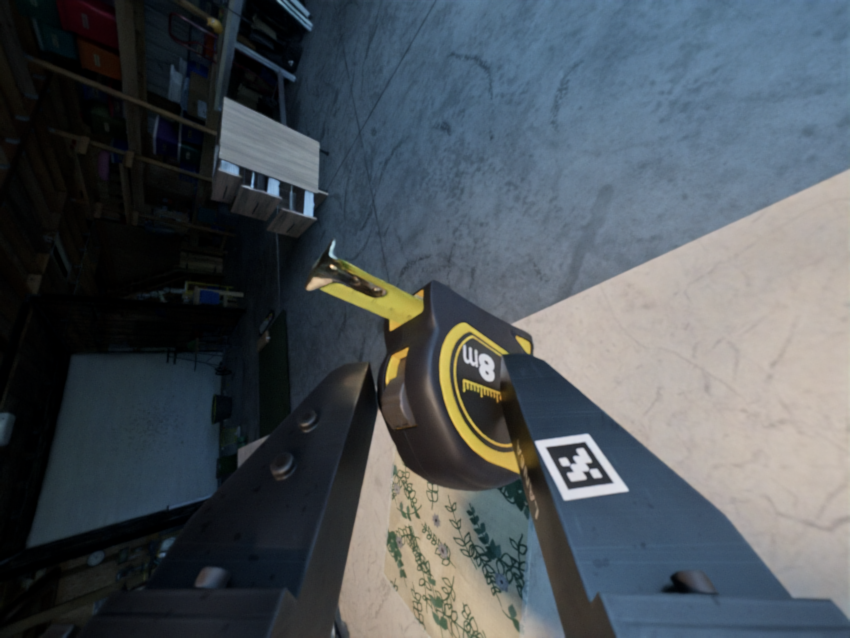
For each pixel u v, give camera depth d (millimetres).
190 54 4119
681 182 731
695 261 173
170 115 4294
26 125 3605
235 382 5433
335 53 2701
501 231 1134
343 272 112
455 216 1334
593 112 906
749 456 151
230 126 2087
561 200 962
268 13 3355
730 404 158
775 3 633
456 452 95
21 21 3426
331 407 95
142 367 5688
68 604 4448
